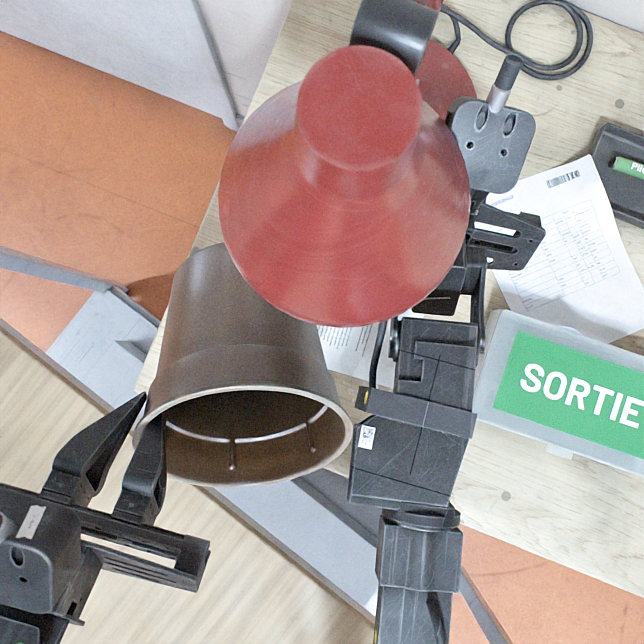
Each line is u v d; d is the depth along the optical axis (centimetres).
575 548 62.8
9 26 149.5
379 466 32.2
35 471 60.0
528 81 64.7
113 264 154.4
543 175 64.2
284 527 127.1
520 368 58.7
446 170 26.2
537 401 58.6
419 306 37.2
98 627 59.4
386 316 30.2
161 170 155.3
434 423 32.1
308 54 64.8
